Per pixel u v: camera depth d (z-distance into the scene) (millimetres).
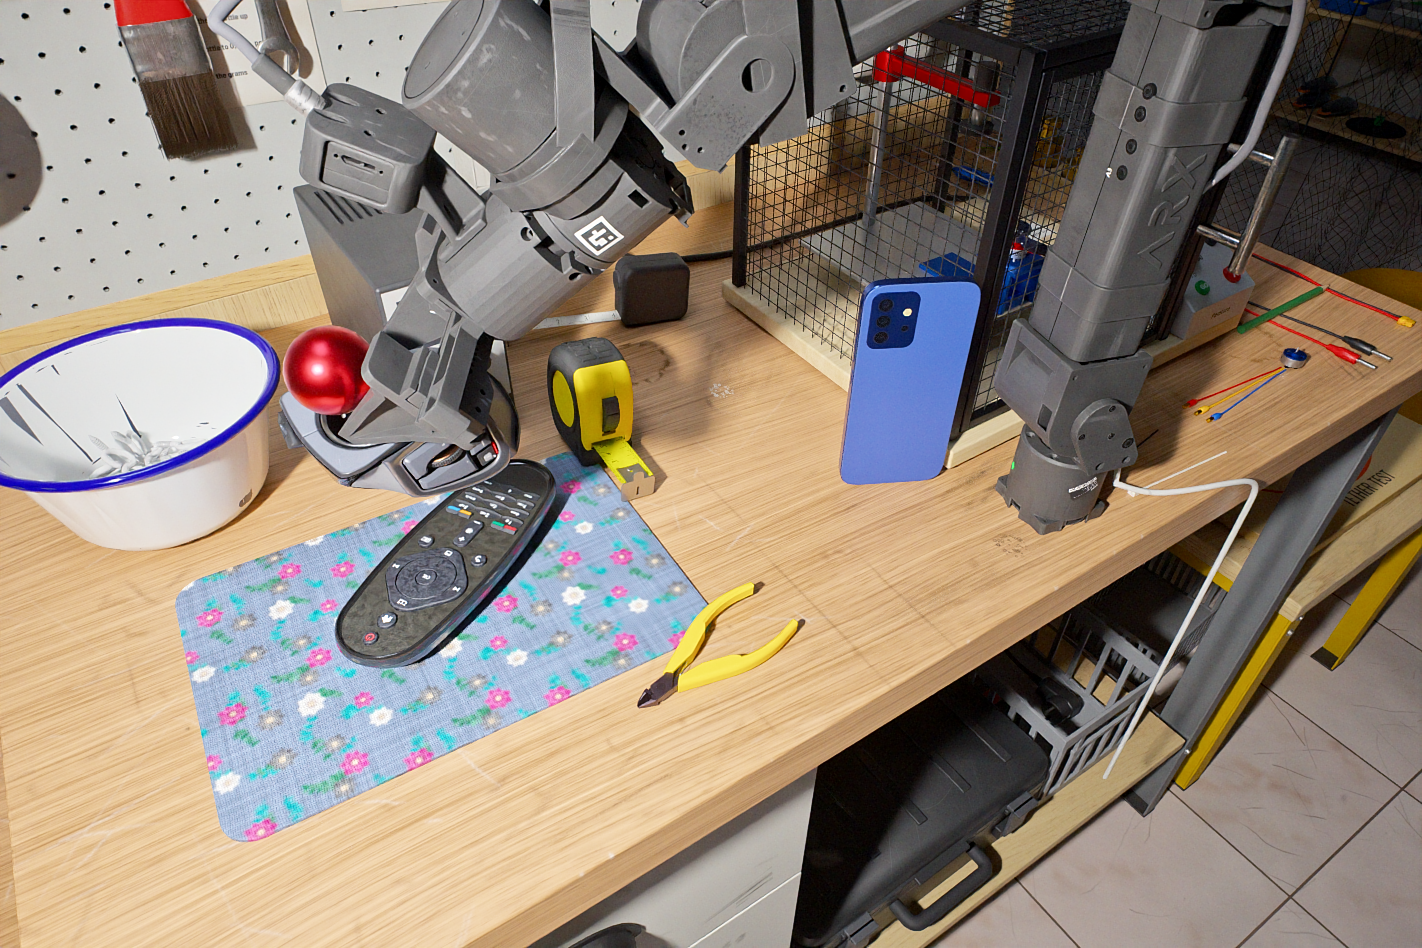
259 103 731
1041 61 511
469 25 338
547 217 390
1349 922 1287
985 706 1162
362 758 502
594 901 481
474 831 473
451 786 492
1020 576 611
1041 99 528
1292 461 739
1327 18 3535
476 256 409
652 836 477
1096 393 557
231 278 793
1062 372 545
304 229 729
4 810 608
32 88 649
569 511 651
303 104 373
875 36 376
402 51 770
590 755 507
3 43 627
